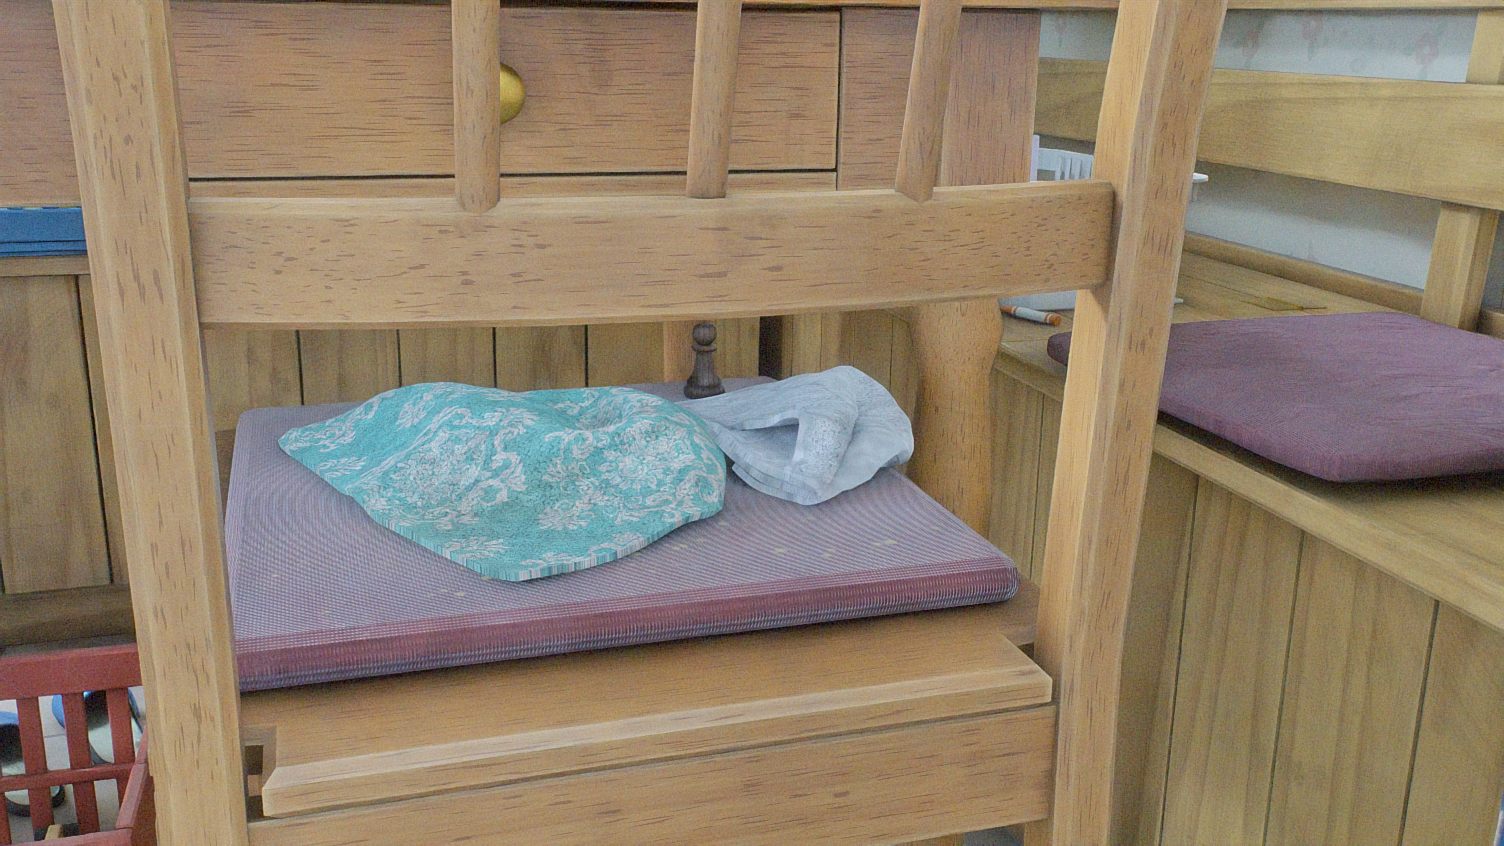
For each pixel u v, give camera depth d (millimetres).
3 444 1567
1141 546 1017
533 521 665
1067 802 601
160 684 468
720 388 901
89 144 406
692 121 454
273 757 508
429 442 707
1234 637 917
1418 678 762
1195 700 965
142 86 403
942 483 895
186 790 484
